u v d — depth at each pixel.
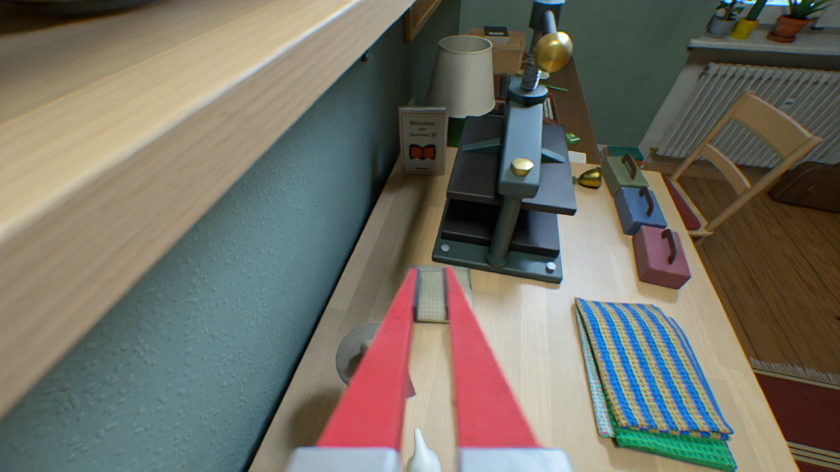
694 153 1.400
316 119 0.507
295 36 0.109
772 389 1.299
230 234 0.365
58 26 0.118
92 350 0.244
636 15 1.707
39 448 0.221
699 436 0.434
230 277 0.376
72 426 0.239
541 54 0.358
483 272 0.647
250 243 0.401
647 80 1.909
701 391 0.466
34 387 0.213
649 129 2.220
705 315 0.579
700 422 0.436
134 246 0.066
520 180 0.473
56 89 0.080
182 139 0.073
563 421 0.465
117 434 0.273
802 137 1.013
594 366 0.509
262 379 0.475
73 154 0.060
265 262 0.437
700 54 1.860
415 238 0.711
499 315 0.582
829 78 1.727
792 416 1.232
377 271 0.651
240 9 0.133
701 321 0.571
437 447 0.445
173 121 0.070
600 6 1.714
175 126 0.071
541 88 0.566
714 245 1.831
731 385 0.497
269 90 0.098
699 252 1.797
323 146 0.542
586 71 1.948
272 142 0.104
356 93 0.639
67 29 0.115
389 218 0.755
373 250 0.689
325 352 0.537
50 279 0.053
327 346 0.544
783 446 0.443
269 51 0.098
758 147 2.074
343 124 0.604
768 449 0.440
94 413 0.252
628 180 0.775
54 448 0.230
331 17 0.127
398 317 0.123
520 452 0.070
